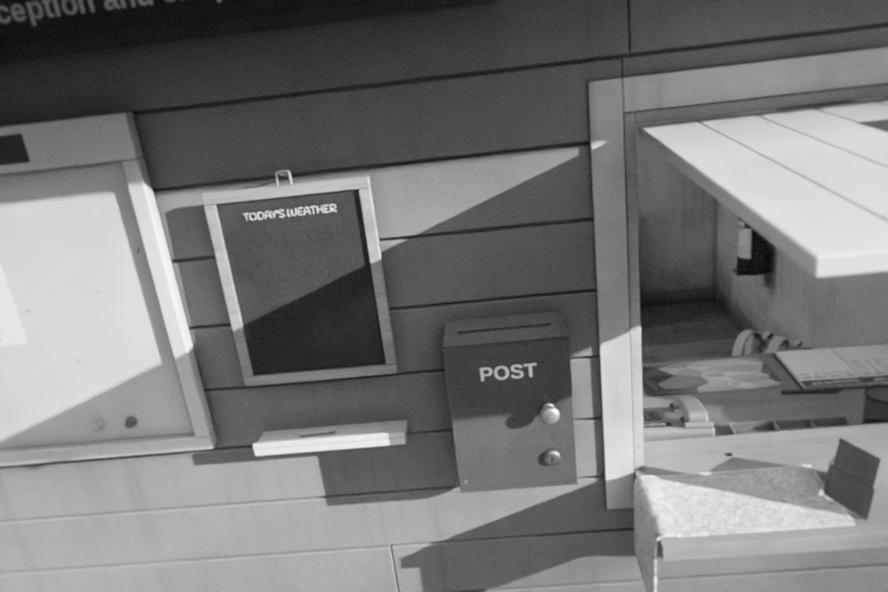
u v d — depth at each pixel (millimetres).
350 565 1592
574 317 1368
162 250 1317
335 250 1299
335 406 1456
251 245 1301
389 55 1216
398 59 1217
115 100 1258
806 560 1545
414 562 1585
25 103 1266
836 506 1298
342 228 1284
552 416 1248
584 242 1316
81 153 1253
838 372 1847
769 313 3875
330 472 1511
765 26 1180
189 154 1286
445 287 1357
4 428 1476
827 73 1192
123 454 1467
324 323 1348
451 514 1537
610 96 1218
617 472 1475
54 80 1250
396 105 1243
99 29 1192
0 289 1368
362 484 1518
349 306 1334
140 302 1367
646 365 2036
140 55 1230
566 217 1303
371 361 1370
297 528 1564
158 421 1457
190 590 1633
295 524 1561
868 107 1153
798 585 1566
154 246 1308
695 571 1565
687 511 1331
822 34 1182
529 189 1288
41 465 1532
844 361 1898
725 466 1453
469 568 1585
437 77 1240
